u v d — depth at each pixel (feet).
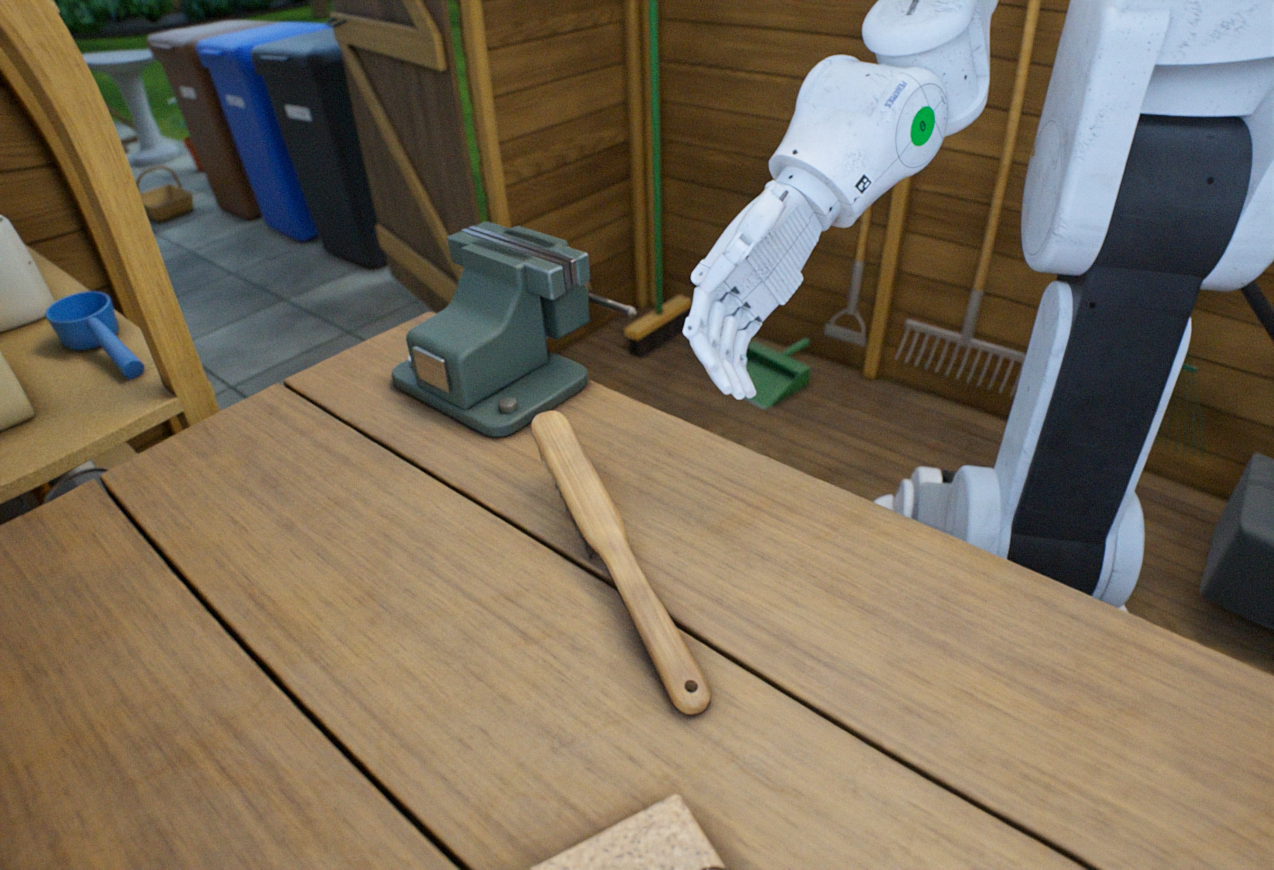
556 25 6.804
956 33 1.757
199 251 11.247
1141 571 5.514
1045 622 1.633
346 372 2.573
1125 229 2.102
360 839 1.296
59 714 1.499
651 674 1.562
